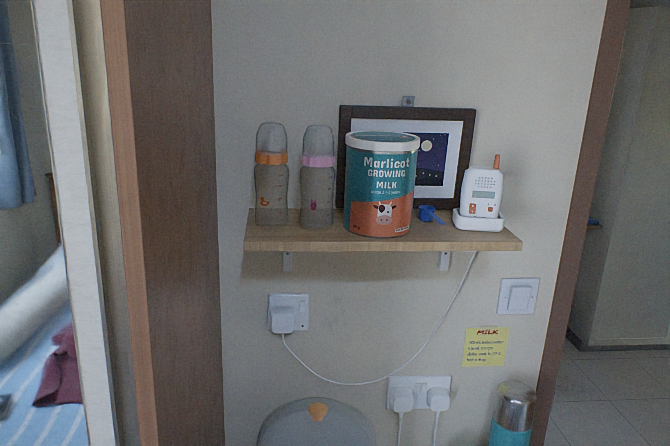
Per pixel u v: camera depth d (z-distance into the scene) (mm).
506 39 1011
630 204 3087
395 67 1007
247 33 963
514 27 1005
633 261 3209
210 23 926
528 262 1166
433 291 1165
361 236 932
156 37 512
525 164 1093
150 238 492
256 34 965
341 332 1176
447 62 1014
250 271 1109
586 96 1061
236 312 1136
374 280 1143
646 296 3296
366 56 996
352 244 907
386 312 1171
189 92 707
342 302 1152
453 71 1020
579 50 1031
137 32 442
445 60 1012
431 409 1219
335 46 985
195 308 769
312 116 1021
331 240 907
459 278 1162
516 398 1144
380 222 914
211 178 951
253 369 1184
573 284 1190
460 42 1004
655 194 3082
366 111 1003
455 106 1042
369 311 1166
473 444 1310
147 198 480
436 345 1210
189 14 704
